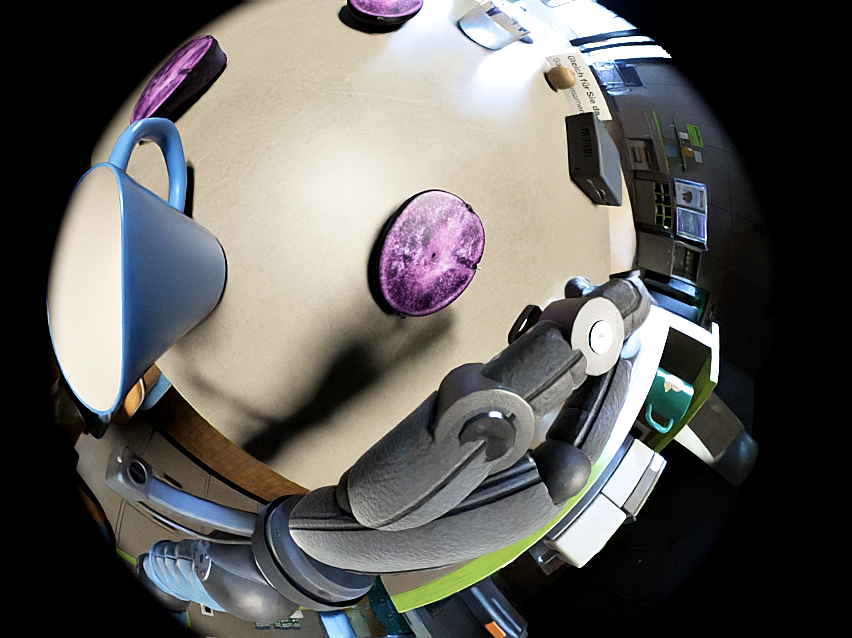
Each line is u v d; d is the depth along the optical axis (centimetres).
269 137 8.4
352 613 169.5
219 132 6.0
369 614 169.0
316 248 13.4
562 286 28.1
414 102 11.1
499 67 10.8
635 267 303.5
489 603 10.3
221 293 10.5
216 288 9.2
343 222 13.5
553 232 23.2
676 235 180.3
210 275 7.9
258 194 10.0
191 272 5.7
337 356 17.1
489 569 14.0
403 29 5.8
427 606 144.4
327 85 7.9
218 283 9.3
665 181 140.4
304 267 13.5
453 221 13.1
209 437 75.2
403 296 14.8
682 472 198.8
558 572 408.4
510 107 13.9
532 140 16.7
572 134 17.4
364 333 17.4
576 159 18.9
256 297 12.6
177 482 44.4
